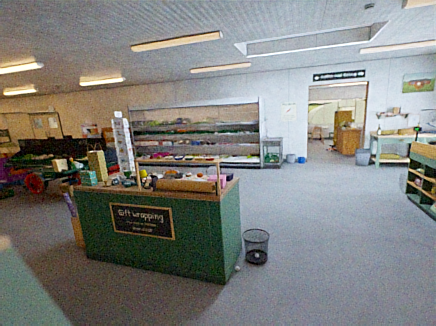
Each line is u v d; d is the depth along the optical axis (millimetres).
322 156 7285
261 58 4889
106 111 8297
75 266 2260
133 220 2054
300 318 1572
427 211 2994
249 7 2557
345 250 2315
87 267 2236
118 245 2202
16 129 10241
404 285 1822
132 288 1927
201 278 1974
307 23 3092
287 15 2812
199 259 1939
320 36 4256
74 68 5002
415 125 5562
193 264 1972
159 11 2553
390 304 1651
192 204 1827
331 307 1649
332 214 3140
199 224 1853
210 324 1558
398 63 5385
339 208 3324
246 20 2903
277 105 6440
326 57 5072
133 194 2007
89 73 5577
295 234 2666
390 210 3180
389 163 5929
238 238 2299
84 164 4098
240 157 6412
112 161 4392
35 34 3035
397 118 5649
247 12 2679
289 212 3268
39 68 4859
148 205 1969
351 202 3521
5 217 3565
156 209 1943
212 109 6607
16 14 2469
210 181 1815
